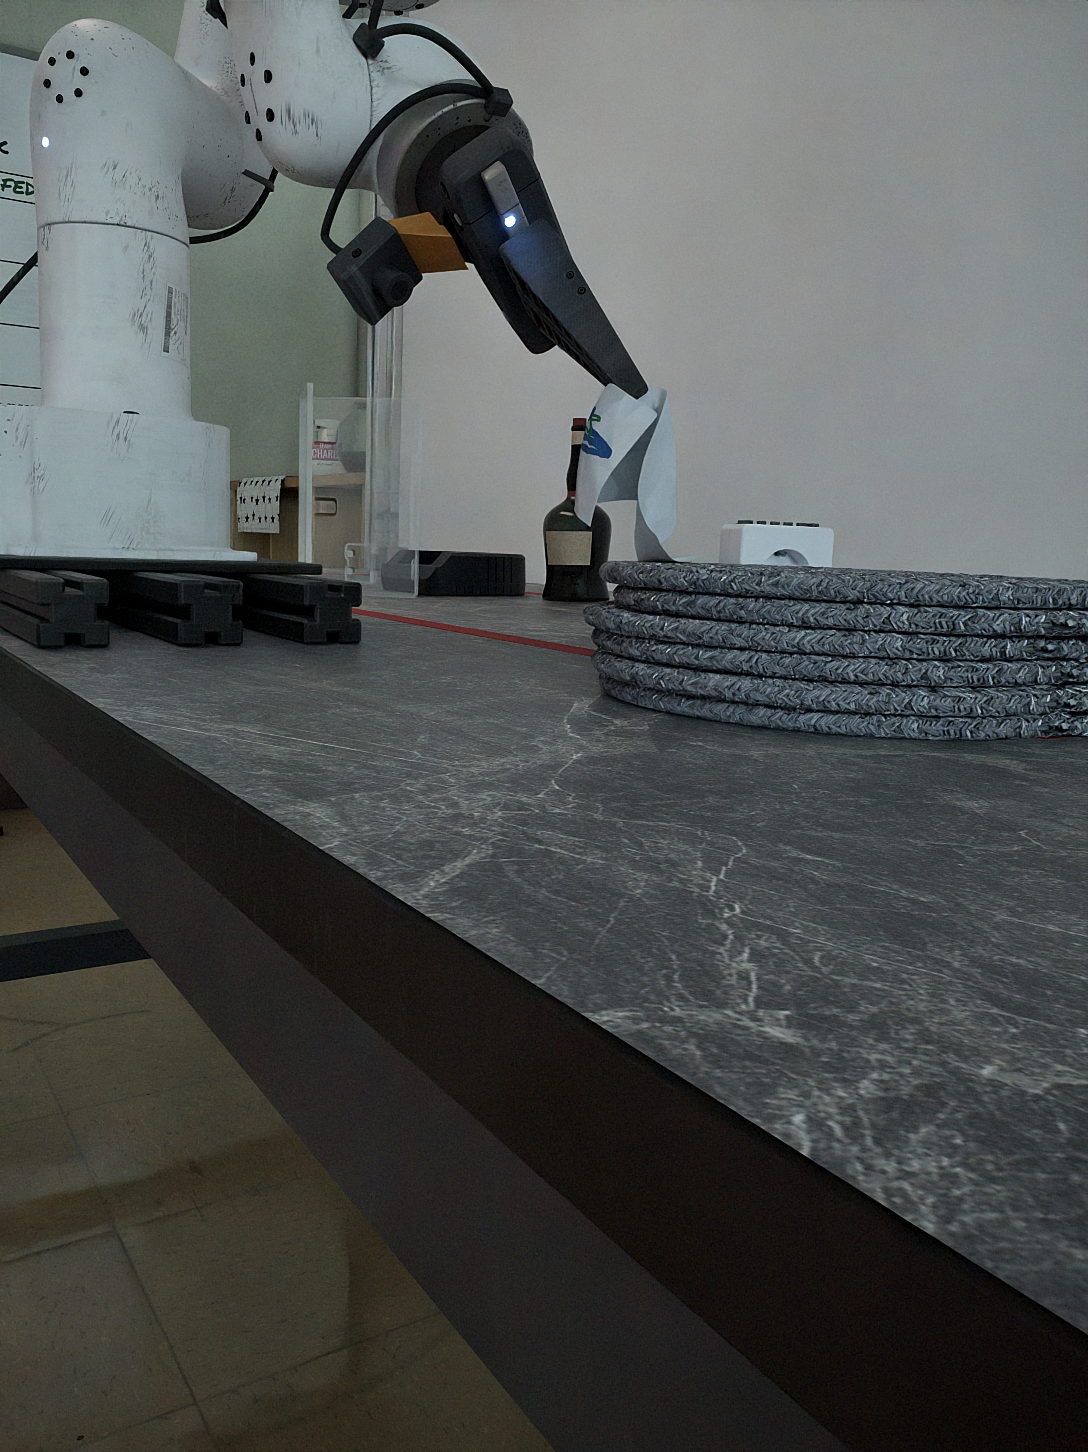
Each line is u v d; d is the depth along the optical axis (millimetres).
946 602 334
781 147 1065
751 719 353
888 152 964
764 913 174
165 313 629
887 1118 112
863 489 1004
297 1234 1303
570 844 209
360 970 188
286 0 525
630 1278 146
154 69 611
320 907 201
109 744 332
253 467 3401
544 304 504
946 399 928
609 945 157
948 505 932
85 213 603
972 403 908
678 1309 138
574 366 1359
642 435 491
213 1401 1049
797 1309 106
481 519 1559
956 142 908
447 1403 1058
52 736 406
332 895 196
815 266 1038
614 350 492
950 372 924
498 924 164
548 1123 141
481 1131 177
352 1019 217
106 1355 1102
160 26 3087
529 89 1409
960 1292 91
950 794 266
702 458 1178
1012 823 240
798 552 797
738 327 1124
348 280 547
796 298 1059
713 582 354
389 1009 179
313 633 557
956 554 928
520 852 202
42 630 490
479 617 798
